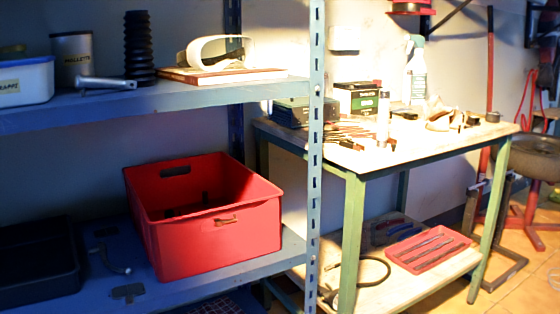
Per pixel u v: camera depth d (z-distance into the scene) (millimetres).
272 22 1179
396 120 1195
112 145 1020
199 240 777
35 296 651
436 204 1906
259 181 948
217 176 1161
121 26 951
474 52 1772
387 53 1462
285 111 1082
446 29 1617
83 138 972
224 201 1153
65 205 985
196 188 1134
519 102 2158
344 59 1360
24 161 898
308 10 1233
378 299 1107
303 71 1284
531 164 1621
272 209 854
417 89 1453
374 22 1390
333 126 1067
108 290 726
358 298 1117
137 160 1069
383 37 1431
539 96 2313
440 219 1967
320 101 798
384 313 1050
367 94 1231
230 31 1108
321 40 761
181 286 757
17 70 531
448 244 1391
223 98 690
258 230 848
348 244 887
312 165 830
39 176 929
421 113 1307
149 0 970
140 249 888
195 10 1044
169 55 1041
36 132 900
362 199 860
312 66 766
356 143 901
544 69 1971
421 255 1314
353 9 1325
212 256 803
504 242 1828
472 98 1851
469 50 1746
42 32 846
